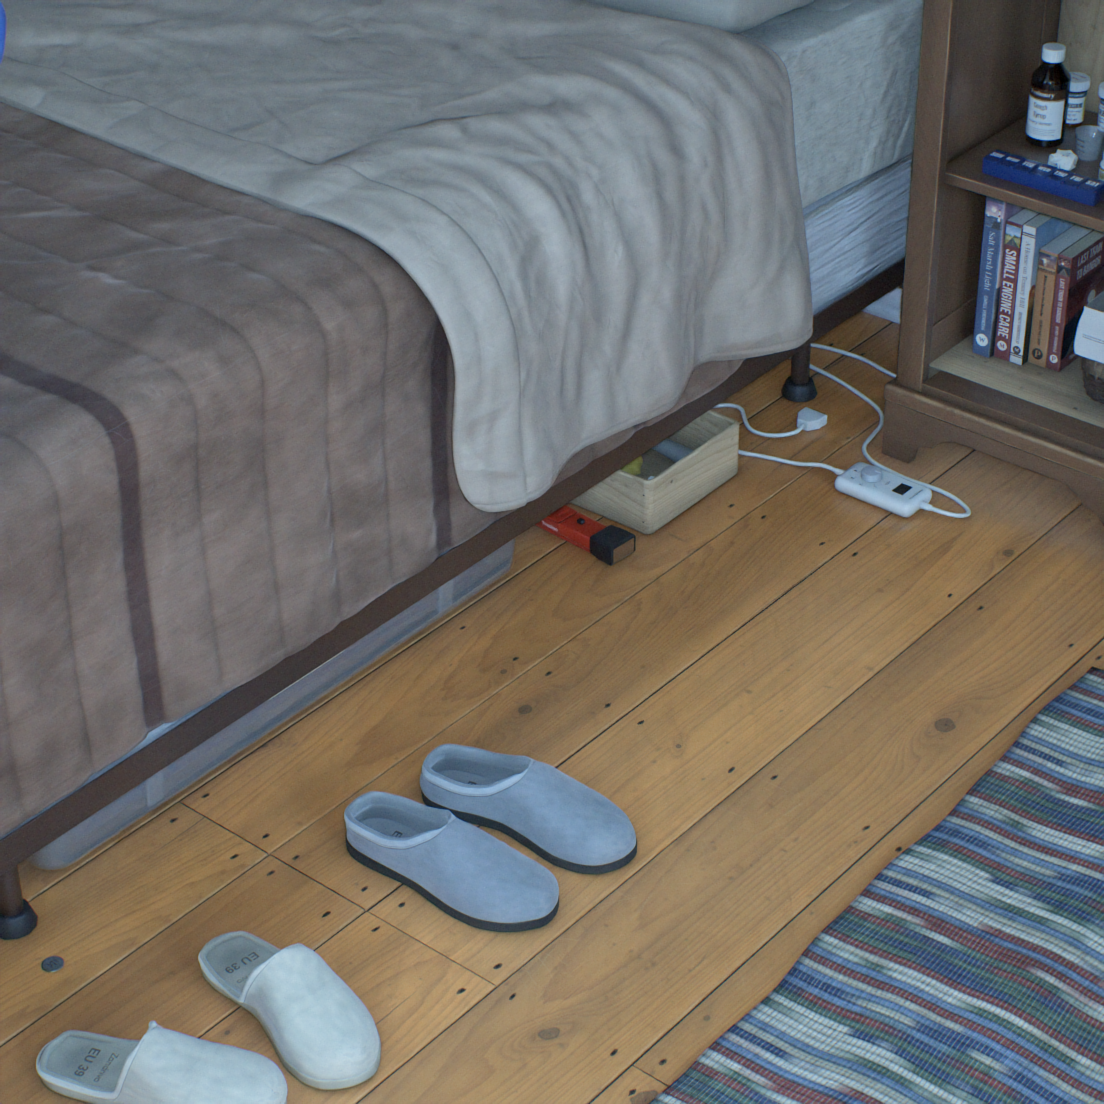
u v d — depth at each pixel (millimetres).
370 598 2777
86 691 2475
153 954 2686
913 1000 2604
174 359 2451
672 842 2833
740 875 2780
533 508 3028
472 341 2662
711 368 3169
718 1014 2598
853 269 3459
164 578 2507
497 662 3123
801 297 3140
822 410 3633
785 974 2647
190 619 2560
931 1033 2563
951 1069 2520
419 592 2904
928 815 2863
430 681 3091
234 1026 2593
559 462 2881
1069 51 3435
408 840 2741
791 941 2690
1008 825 2835
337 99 2946
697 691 3068
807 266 3176
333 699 3063
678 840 2832
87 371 2434
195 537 2526
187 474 2480
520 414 2762
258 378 2503
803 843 2825
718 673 3098
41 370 2451
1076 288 3407
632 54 3003
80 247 2663
